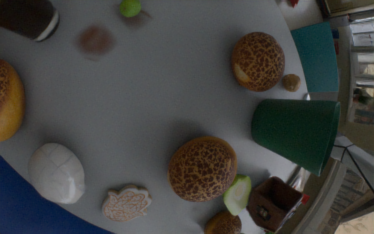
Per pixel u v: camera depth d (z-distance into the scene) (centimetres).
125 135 15.8
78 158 13.3
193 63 17.8
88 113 13.3
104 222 16.0
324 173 75.0
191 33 16.7
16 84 6.4
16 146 8.2
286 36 26.9
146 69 15.4
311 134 13.3
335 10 214.9
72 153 11.6
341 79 110.7
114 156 15.6
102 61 12.9
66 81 11.3
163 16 14.6
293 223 66.1
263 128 21.9
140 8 11.9
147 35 14.4
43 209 11.8
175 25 15.6
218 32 18.4
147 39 14.6
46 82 9.9
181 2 15.0
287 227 66.9
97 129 14.1
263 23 22.4
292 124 16.5
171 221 22.0
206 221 26.6
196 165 14.7
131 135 16.2
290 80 25.1
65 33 9.7
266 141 21.9
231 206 23.3
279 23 24.9
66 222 14.6
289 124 17.0
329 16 231.2
